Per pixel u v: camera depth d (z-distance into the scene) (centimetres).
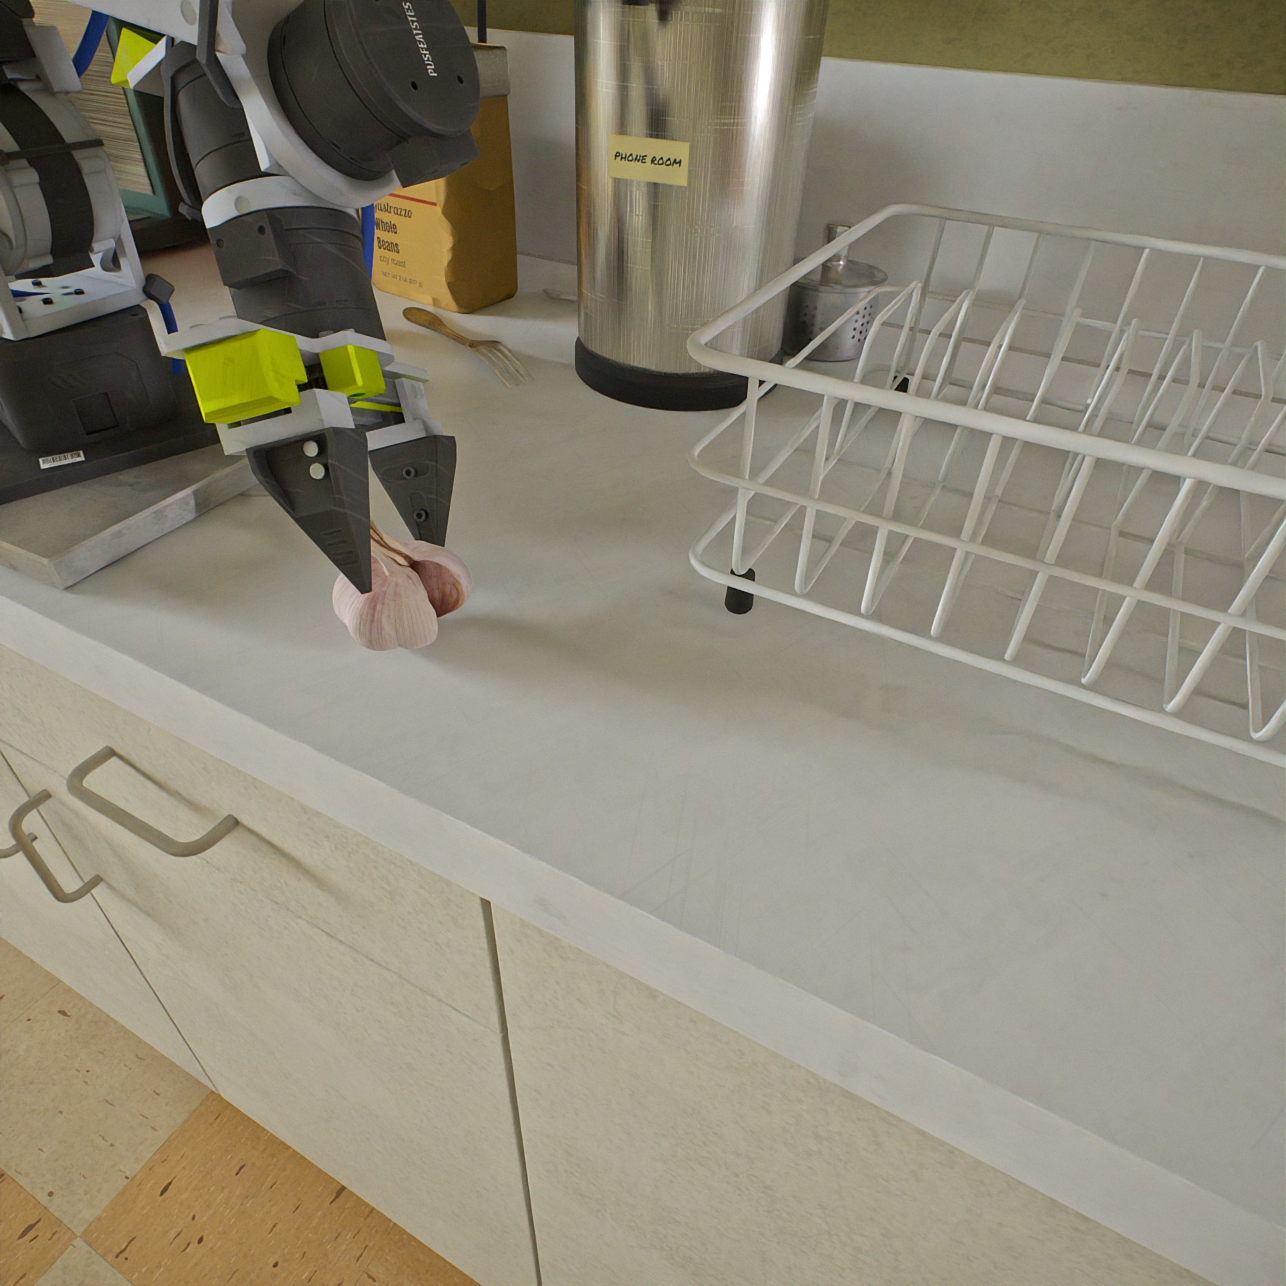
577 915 29.5
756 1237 42.8
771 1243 42.3
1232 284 60.6
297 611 39.0
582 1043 40.0
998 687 36.6
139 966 79.4
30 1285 92.2
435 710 34.2
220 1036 79.2
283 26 28.1
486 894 32.0
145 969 78.9
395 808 31.7
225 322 26.6
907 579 42.8
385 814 32.4
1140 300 63.8
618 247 52.7
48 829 67.3
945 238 67.7
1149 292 63.2
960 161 64.4
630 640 38.2
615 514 46.8
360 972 49.8
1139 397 62.8
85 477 44.0
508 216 71.1
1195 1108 23.1
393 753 32.3
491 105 65.3
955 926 27.3
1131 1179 22.7
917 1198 32.7
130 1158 102.2
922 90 63.1
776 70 46.7
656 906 27.5
